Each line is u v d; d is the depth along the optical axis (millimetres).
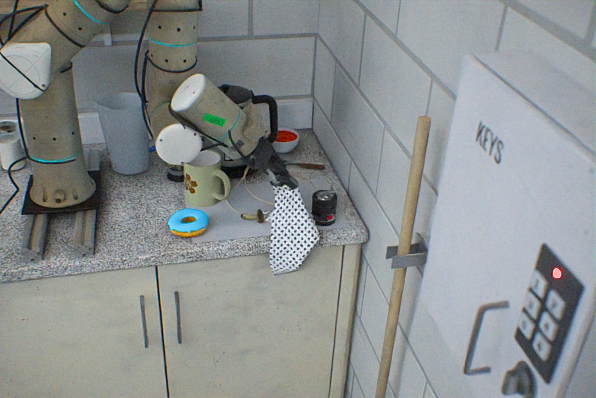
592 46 820
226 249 1631
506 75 860
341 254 1748
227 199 1795
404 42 1381
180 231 1632
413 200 1289
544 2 906
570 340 745
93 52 1905
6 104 1929
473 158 925
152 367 1815
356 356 1933
